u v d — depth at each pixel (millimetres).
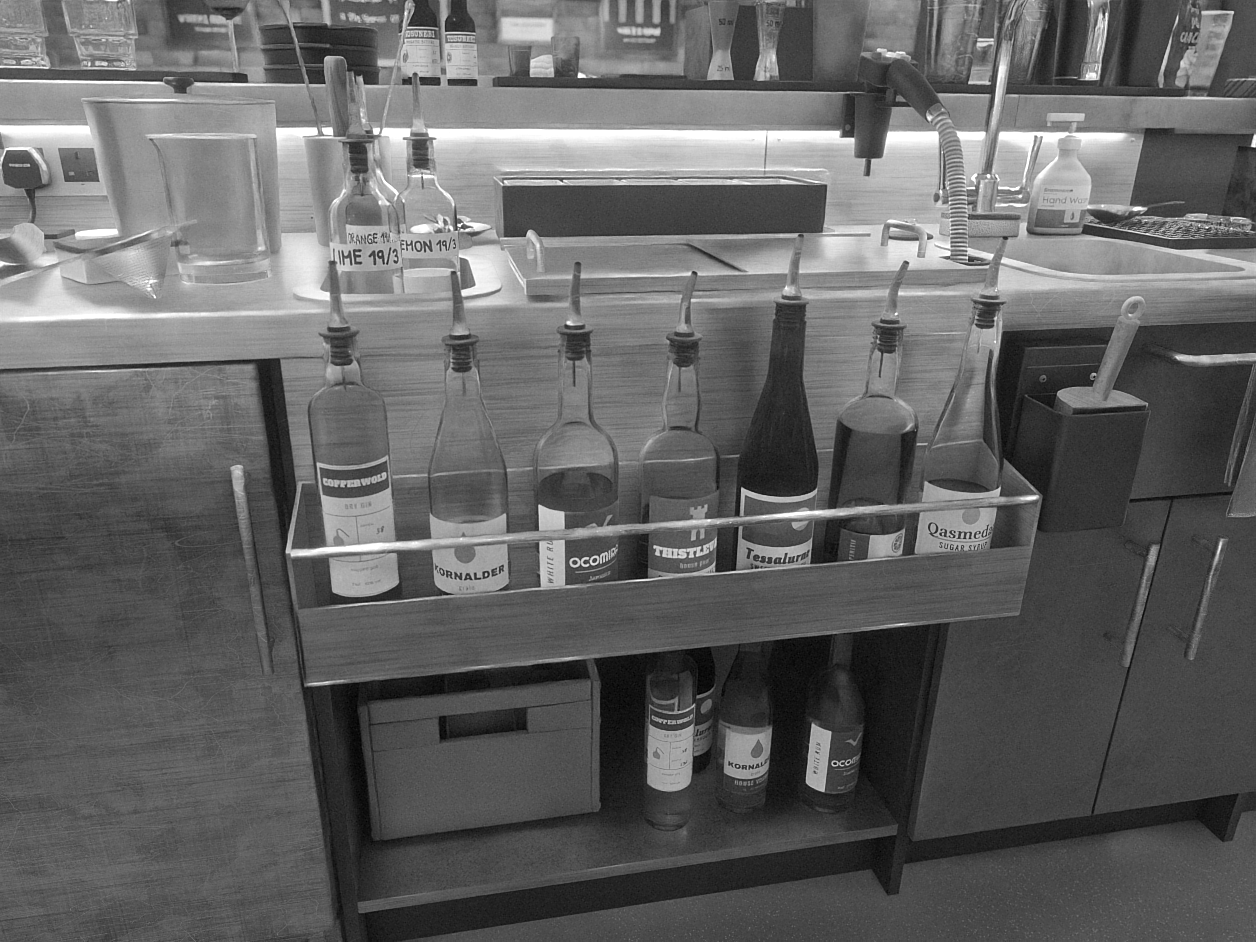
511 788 1218
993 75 1291
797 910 1280
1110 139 1472
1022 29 1362
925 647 1154
